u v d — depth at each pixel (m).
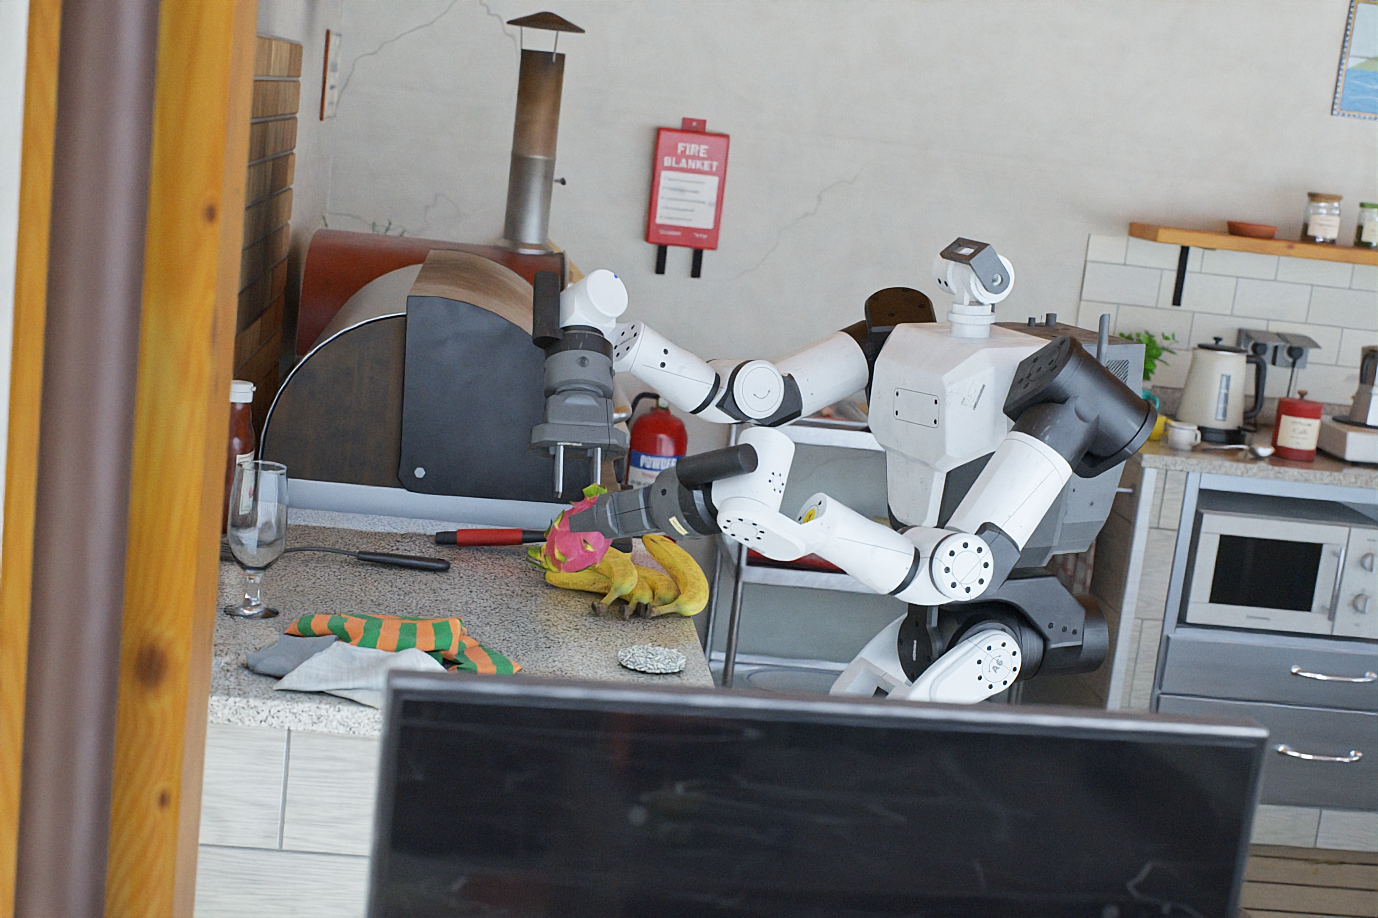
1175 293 4.860
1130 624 4.330
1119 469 2.527
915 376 2.466
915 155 4.752
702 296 4.772
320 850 2.006
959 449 2.400
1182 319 4.881
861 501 4.907
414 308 2.790
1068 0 4.713
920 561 2.218
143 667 1.402
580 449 2.400
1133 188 4.815
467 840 1.122
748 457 2.116
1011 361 2.394
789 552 2.155
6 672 1.394
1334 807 4.458
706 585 2.476
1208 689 4.354
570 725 1.118
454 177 4.664
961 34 4.706
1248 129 4.812
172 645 1.401
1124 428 2.295
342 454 2.834
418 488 2.840
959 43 4.710
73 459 1.279
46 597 1.298
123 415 1.291
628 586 2.434
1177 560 4.310
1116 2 4.724
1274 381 4.933
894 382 2.516
